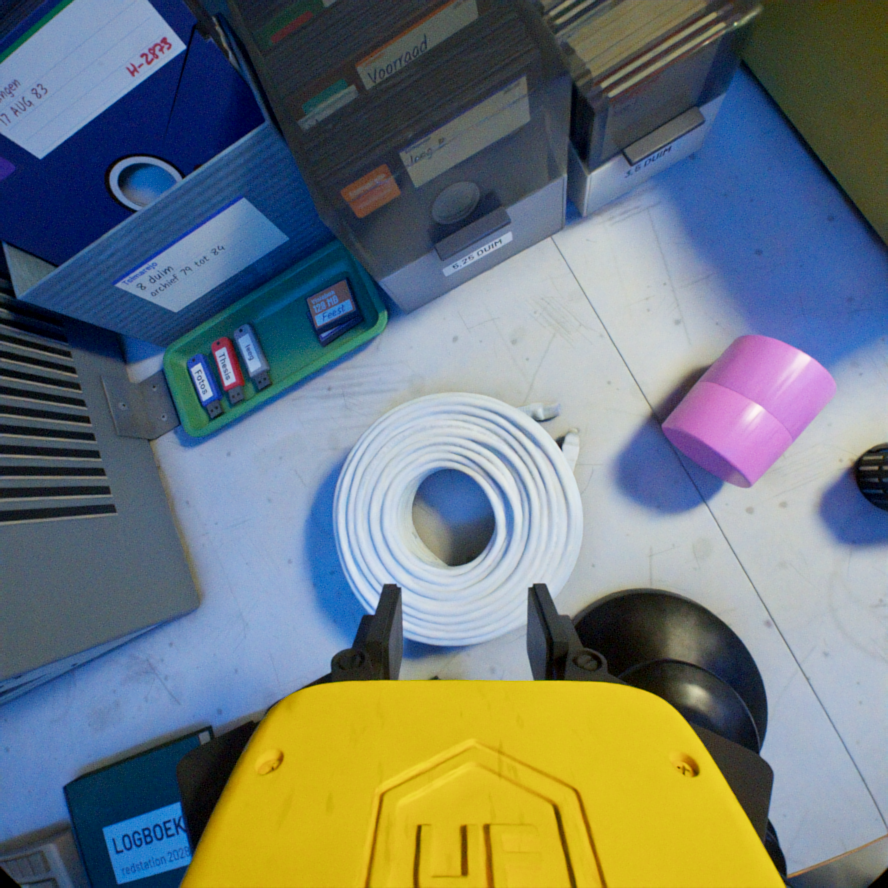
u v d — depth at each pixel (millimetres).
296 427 387
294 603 369
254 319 403
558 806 77
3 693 319
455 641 285
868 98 256
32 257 327
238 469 395
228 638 380
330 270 389
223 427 404
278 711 100
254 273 381
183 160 311
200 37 254
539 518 276
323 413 382
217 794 103
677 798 79
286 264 389
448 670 334
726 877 67
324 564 367
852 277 301
